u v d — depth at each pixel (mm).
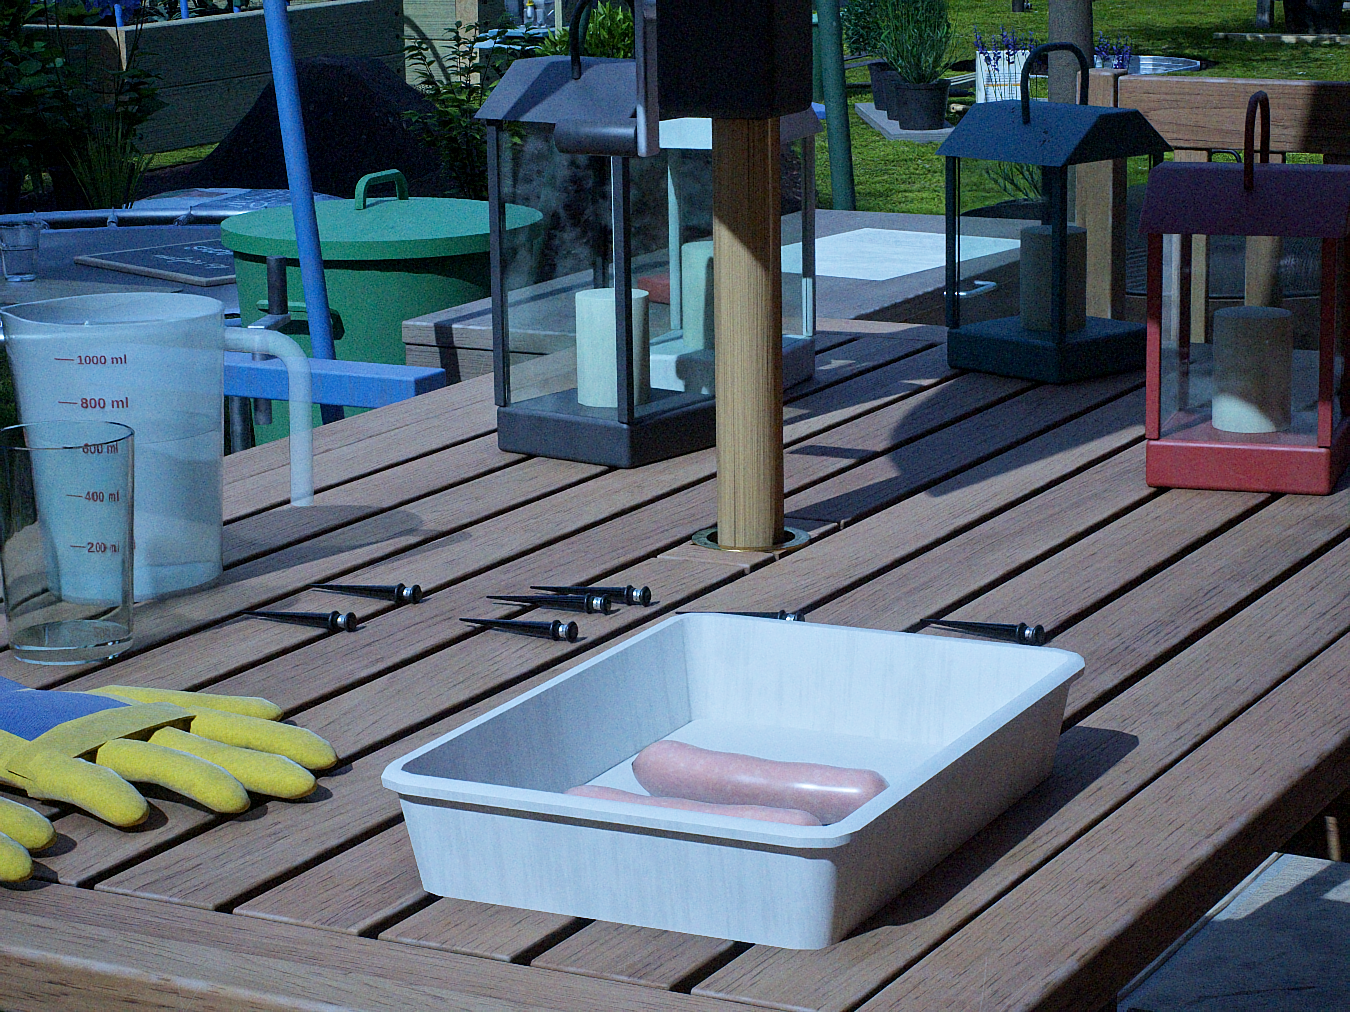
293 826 1393
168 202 8355
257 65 11074
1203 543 1889
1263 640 1659
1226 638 1664
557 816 1265
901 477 2053
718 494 1887
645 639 1489
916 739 1483
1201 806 1398
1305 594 1749
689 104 1828
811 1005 1182
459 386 2384
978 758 1347
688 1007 1182
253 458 2145
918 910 1278
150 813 1414
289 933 1265
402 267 4525
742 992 1195
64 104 8593
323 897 1304
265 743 1461
